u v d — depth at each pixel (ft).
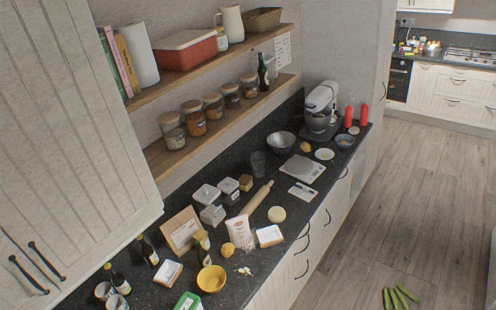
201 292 4.128
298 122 7.611
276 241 4.587
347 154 6.303
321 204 5.655
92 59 2.210
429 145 10.744
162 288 4.251
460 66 9.786
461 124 10.996
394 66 11.344
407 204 8.581
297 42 7.095
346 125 7.132
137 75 3.351
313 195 5.415
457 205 8.212
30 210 2.119
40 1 1.808
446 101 10.734
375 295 6.491
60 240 2.382
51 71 1.991
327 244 7.096
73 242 2.496
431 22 11.175
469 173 9.201
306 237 5.486
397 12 11.800
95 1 3.168
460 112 10.595
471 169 9.337
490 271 6.278
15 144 1.924
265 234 4.771
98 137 2.446
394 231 7.870
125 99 3.190
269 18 4.842
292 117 7.839
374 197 9.037
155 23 3.888
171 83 3.456
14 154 1.935
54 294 2.447
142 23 3.153
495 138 10.403
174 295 4.134
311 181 5.705
